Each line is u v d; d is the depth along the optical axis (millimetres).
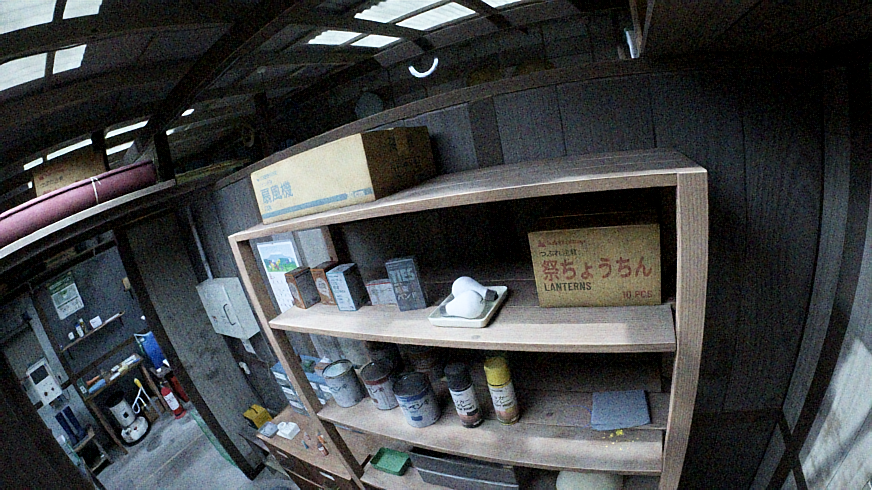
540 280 724
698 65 706
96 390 1777
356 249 1220
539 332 661
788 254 810
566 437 840
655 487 969
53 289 1600
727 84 704
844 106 539
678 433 621
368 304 914
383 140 733
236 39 1014
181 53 1132
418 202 587
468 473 1022
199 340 1787
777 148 724
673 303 670
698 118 762
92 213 736
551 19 2078
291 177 739
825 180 694
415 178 861
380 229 1153
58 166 642
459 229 1069
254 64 1630
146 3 598
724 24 440
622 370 1048
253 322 1665
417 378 971
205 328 1845
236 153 4229
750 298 889
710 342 974
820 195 725
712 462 1157
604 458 753
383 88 3698
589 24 2882
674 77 738
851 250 595
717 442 1113
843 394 596
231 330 1636
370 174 690
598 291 697
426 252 1133
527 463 783
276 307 1554
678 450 639
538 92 851
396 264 795
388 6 1779
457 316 769
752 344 936
